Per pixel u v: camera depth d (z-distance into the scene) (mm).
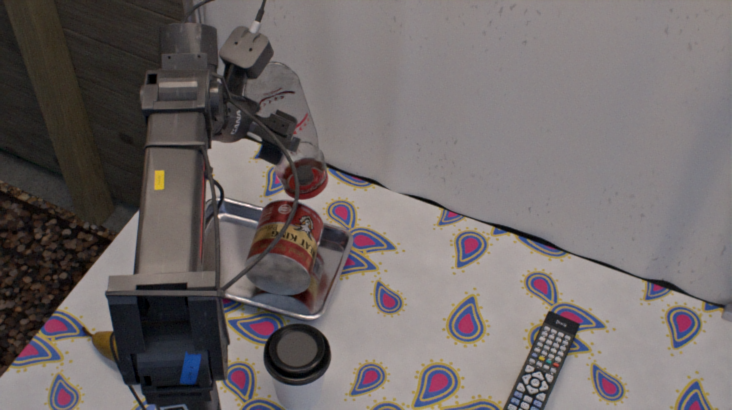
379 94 1243
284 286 1217
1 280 2154
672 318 1231
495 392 1146
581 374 1168
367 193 1364
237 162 1398
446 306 1232
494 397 1142
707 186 1116
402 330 1204
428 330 1205
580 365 1177
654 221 1186
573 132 1140
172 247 714
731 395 1155
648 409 1138
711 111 1025
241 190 1360
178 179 758
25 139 2270
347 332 1199
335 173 1390
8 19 1921
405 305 1231
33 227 2263
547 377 1138
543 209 1271
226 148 1417
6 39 1981
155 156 774
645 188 1155
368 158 1353
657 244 1216
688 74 1005
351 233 1311
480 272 1272
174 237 720
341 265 1237
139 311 729
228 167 1390
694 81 1007
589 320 1224
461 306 1233
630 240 1234
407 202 1355
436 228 1323
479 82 1141
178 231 724
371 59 1204
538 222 1296
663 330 1218
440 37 1121
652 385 1161
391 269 1271
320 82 1275
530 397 1121
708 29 955
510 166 1235
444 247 1300
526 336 1204
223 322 732
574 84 1084
